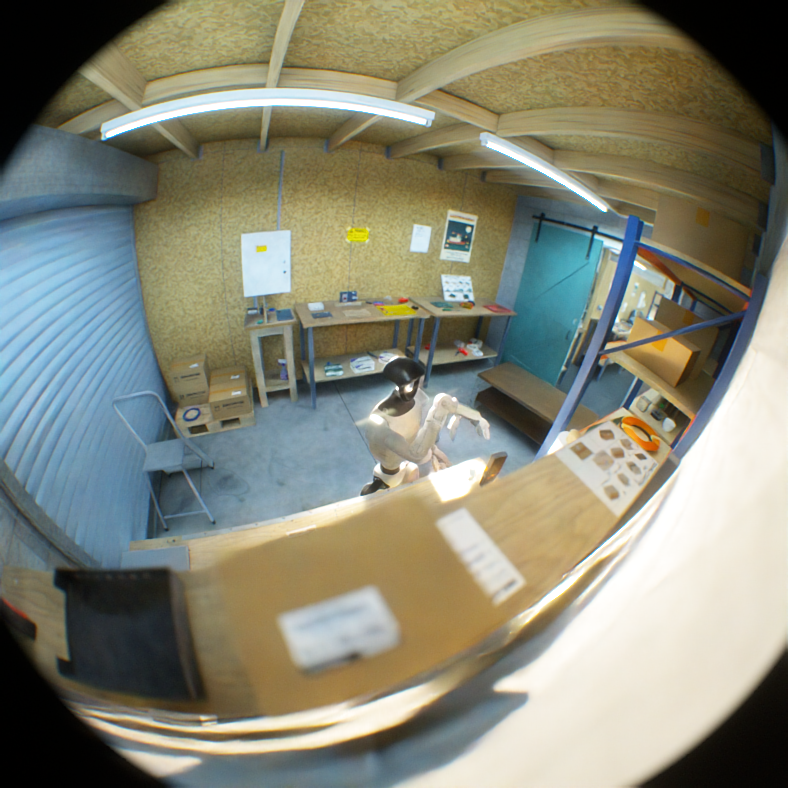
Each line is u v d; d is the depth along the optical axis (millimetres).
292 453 2240
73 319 767
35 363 474
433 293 3267
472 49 402
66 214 485
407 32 373
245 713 125
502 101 816
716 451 228
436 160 2285
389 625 164
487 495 431
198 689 120
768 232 279
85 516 674
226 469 1973
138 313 1673
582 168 1169
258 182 1779
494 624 167
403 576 201
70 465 666
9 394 299
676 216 484
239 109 884
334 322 2304
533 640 255
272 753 87
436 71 569
